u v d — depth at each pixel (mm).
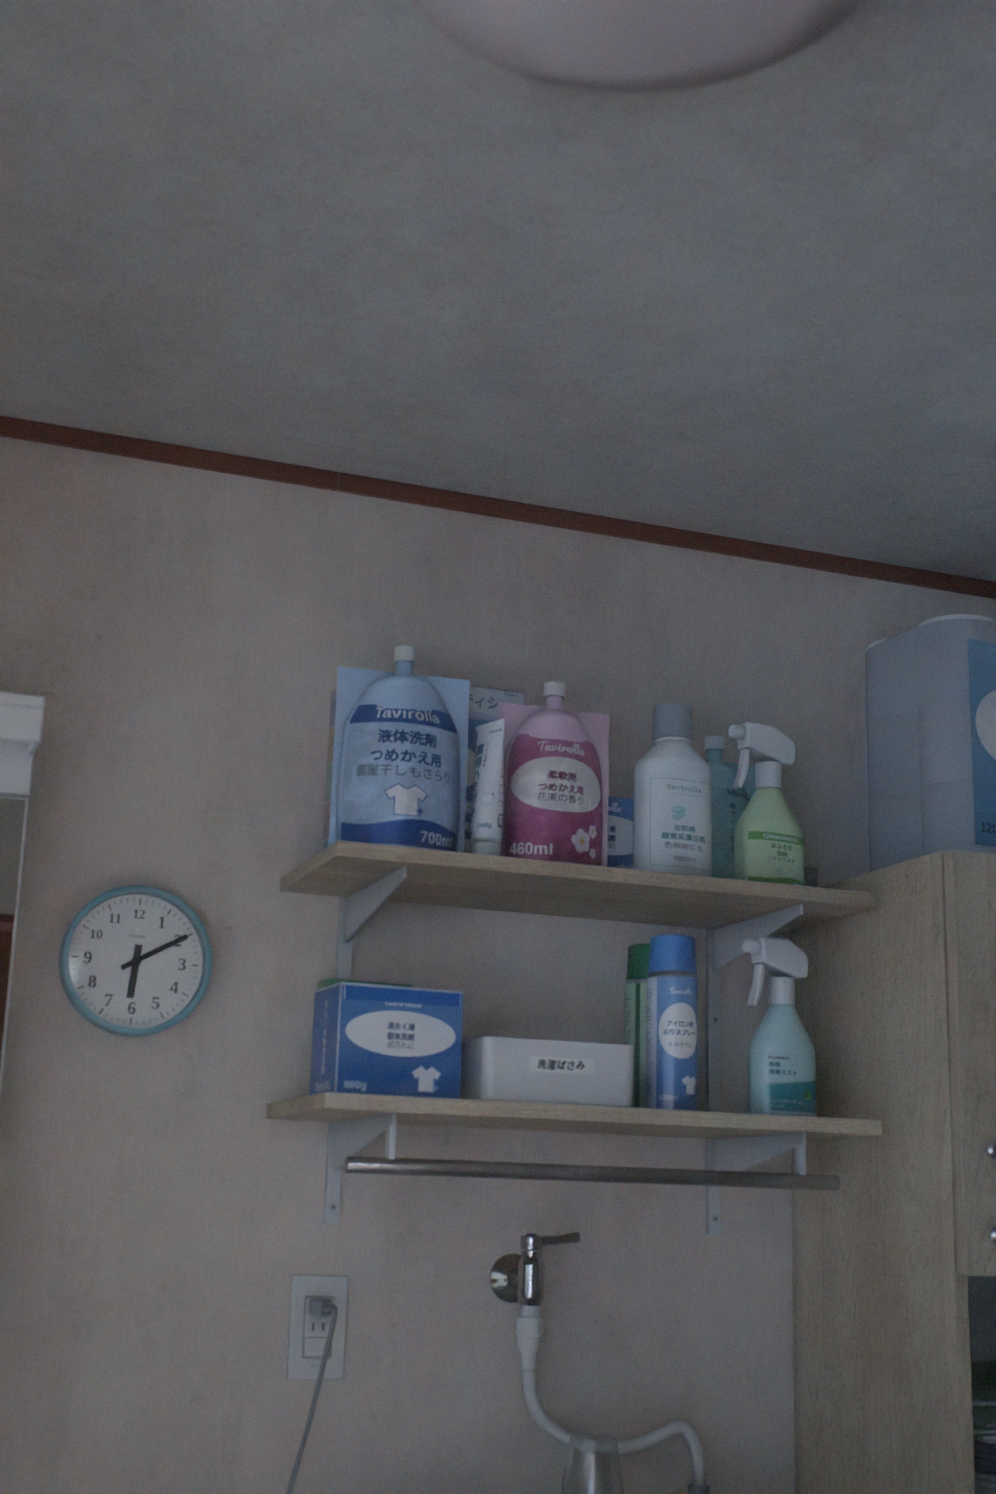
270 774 2385
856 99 1652
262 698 2405
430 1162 2087
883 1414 2243
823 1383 2378
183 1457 2160
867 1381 2284
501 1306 2335
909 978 2298
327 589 2472
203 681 2382
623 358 2158
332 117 1701
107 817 2298
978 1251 2135
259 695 2404
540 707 2329
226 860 2339
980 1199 2152
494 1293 2331
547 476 2504
